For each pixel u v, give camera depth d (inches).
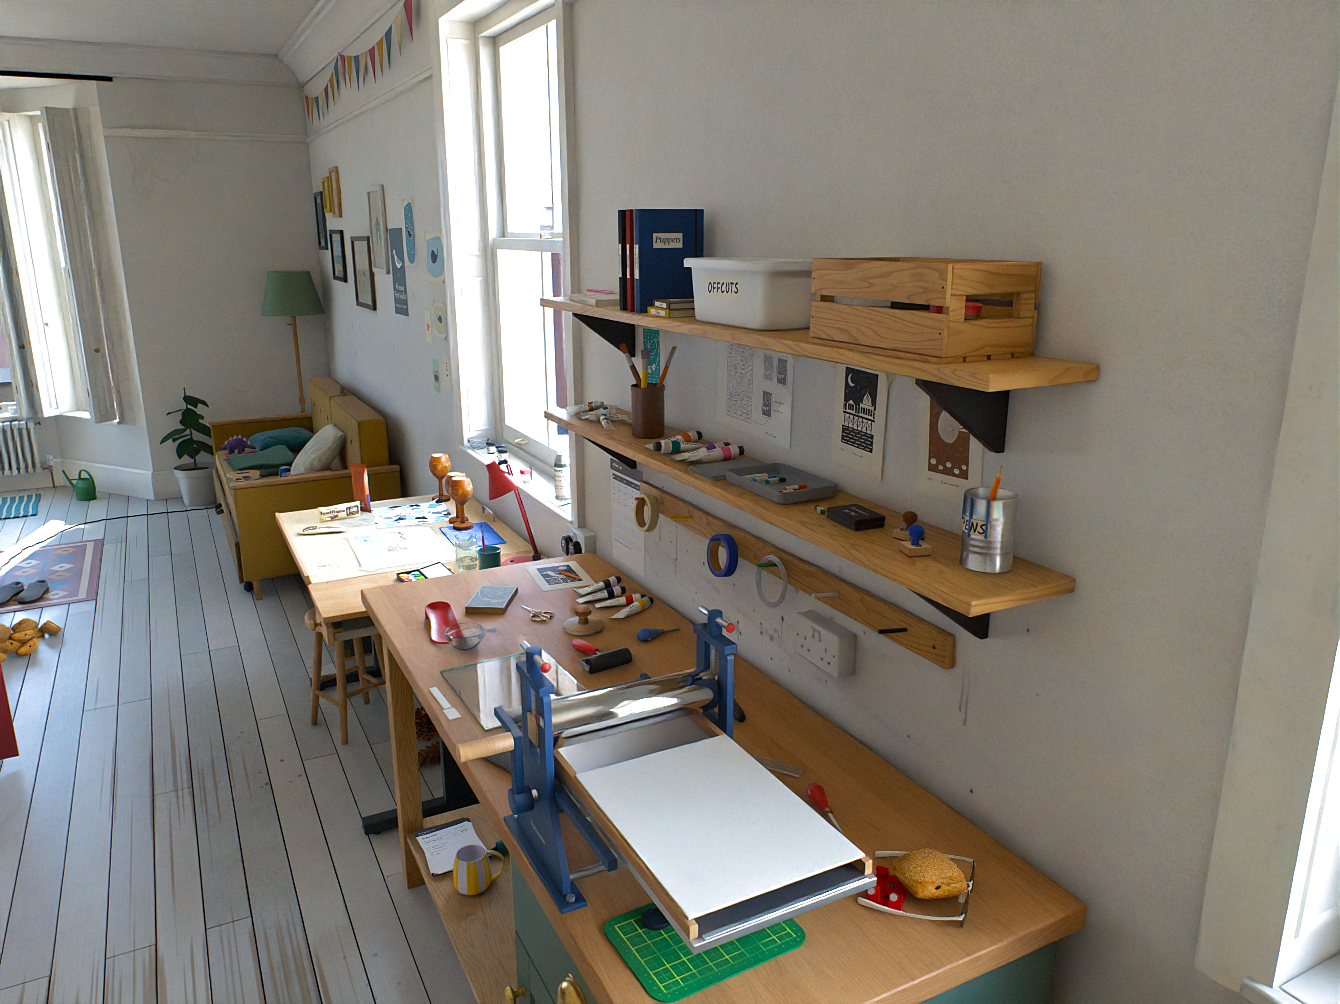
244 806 127.36
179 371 267.68
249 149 262.99
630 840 49.16
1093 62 49.30
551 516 130.19
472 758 54.97
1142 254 48.22
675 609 100.12
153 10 202.79
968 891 54.14
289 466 229.16
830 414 72.56
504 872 102.88
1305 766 43.60
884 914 54.48
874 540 60.80
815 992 48.95
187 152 256.58
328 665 168.42
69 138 249.57
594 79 101.47
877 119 64.01
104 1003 95.01
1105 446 51.53
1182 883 50.69
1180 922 51.09
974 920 53.98
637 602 97.28
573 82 106.27
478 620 95.60
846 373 70.11
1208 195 44.87
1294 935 46.18
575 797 55.02
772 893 46.52
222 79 255.85
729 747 57.90
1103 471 51.83
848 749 71.70
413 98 165.69
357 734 145.39
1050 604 56.18
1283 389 42.96
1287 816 44.58
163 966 99.77
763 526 82.91
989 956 52.01
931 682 66.23
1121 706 52.69
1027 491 56.65
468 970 89.32
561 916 54.46
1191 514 47.63
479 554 119.37
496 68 149.09
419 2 155.25
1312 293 40.42
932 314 51.32
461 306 157.25
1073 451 53.40
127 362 264.12
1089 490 52.78
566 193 109.24
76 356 280.72
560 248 130.07
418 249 175.53
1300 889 45.40
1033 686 58.11
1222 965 48.12
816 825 50.32
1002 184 55.45
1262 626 44.10
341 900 109.44
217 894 110.53
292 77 262.39
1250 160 42.99
